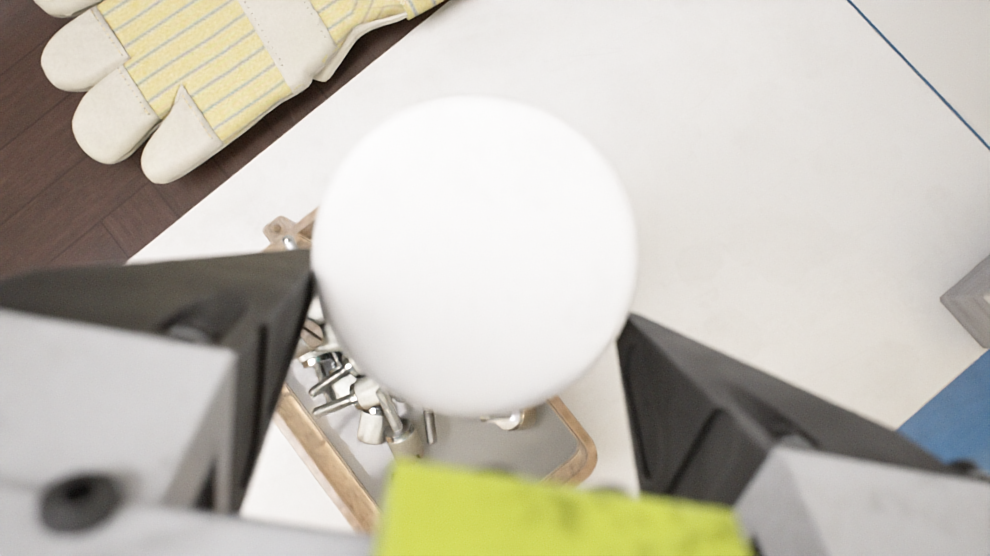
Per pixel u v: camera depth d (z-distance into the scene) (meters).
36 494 0.051
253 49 0.349
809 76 0.371
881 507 0.075
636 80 0.374
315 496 0.358
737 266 0.362
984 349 0.354
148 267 0.098
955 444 1.172
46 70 0.350
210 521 0.053
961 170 0.363
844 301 0.359
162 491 0.055
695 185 0.367
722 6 0.377
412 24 0.381
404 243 0.119
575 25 0.379
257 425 0.097
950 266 0.359
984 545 0.074
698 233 0.365
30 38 0.388
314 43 0.348
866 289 0.359
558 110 0.374
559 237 0.119
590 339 0.117
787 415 0.097
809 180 0.366
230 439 0.078
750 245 0.363
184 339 0.075
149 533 0.051
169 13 0.352
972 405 1.178
